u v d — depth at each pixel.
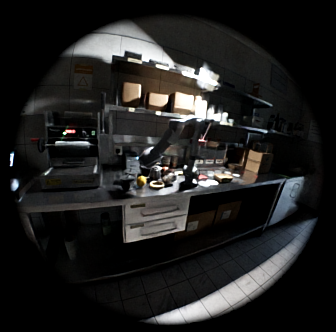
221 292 1.053
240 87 1.703
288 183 1.606
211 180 1.184
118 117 1.258
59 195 0.708
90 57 1.007
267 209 1.751
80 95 1.076
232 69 1.577
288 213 1.977
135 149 1.386
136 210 0.834
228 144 1.875
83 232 1.304
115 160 1.340
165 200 0.899
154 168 1.022
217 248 1.561
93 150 1.179
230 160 1.987
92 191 0.803
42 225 1.243
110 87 1.101
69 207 0.656
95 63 1.039
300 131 2.388
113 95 1.181
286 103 2.226
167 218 0.954
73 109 1.088
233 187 1.125
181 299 0.989
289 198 1.785
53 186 0.737
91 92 1.103
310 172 2.150
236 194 2.234
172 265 1.306
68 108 1.069
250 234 1.822
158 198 0.857
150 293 1.018
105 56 1.050
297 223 2.082
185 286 1.104
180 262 1.347
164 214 0.932
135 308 0.879
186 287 1.095
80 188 0.818
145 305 0.915
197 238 1.416
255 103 1.634
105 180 0.976
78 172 0.804
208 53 1.396
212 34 1.336
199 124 0.896
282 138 2.467
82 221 1.413
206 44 1.353
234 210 1.627
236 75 1.622
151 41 1.144
